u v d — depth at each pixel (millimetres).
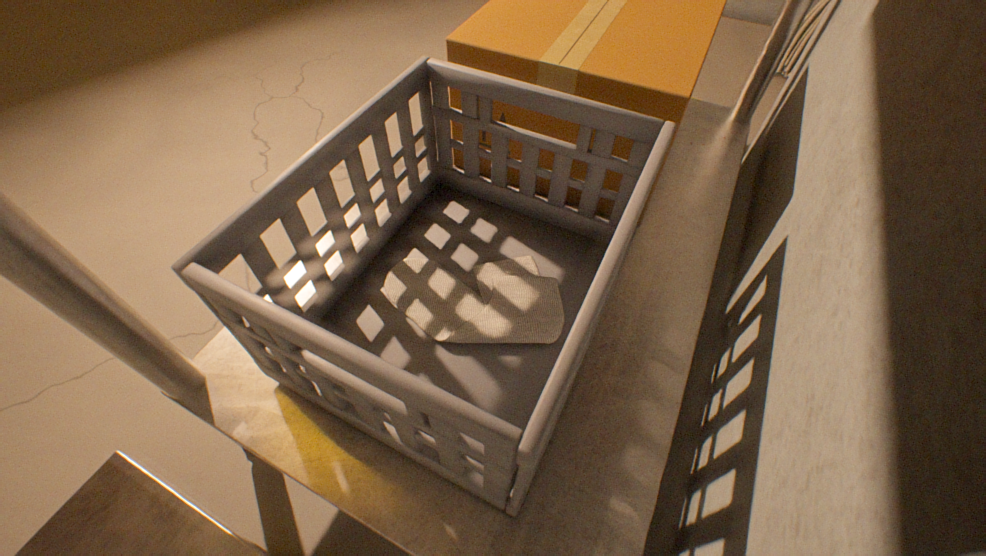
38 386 698
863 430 220
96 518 525
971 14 273
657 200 667
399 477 431
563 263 575
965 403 169
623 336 526
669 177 699
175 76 1268
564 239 601
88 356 730
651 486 426
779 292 409
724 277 656
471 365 488
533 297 531
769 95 1208
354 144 462
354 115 455
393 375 282
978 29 259
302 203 949
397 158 552
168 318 774
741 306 511
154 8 1544
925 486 172
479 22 584
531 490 424
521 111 584
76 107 1172
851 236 313
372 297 543
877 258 269
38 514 588
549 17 594
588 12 603
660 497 524
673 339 524
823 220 374
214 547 507
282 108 1168
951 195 225
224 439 648
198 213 932
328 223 477
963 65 261
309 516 588
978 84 239
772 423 318
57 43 1389
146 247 874
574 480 430
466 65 572
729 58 1331
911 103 305
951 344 187
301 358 354
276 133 1101
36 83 1245
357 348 293
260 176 1003
